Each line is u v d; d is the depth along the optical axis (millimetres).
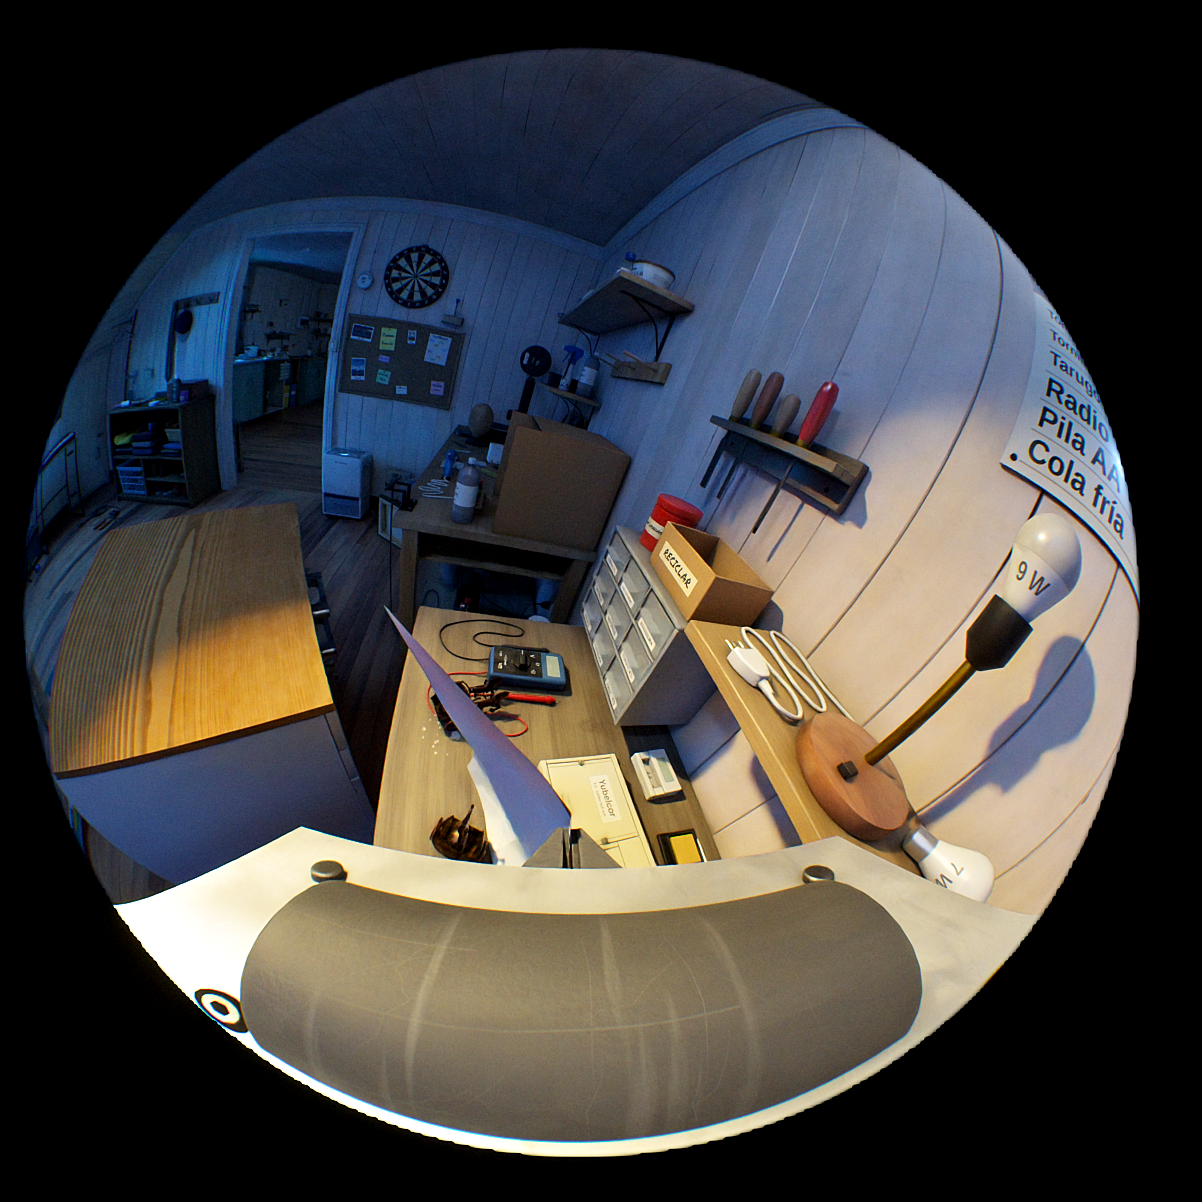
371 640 1483
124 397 1058
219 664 394
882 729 282
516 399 2201
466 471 906
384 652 1459
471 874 52
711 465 562
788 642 404
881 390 302
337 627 1460
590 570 1167
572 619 1271
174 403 1205
